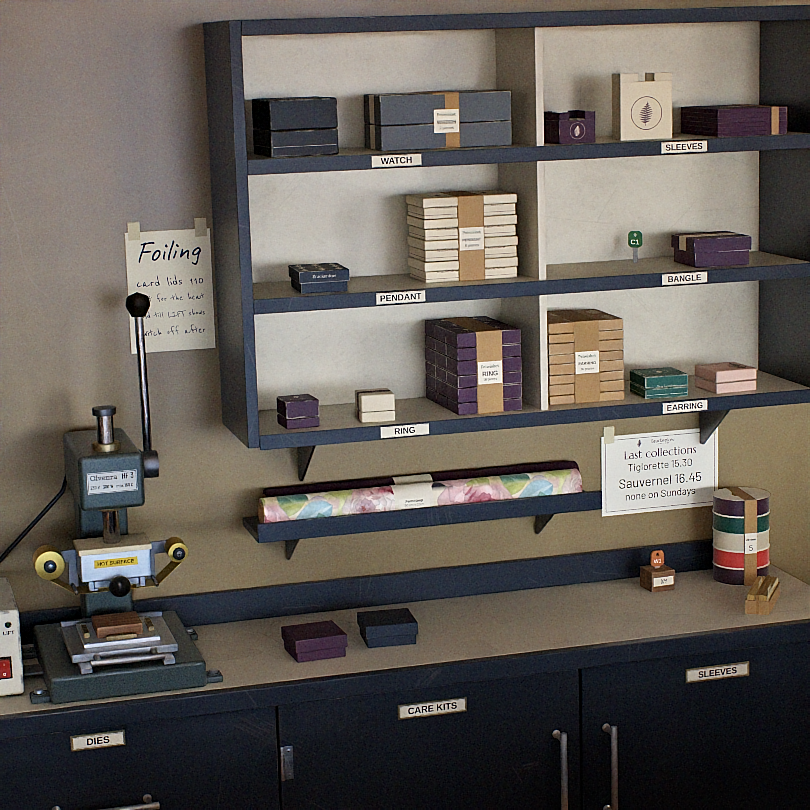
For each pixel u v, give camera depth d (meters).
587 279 2.924
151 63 2.893
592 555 3.213
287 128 2.783
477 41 3.015
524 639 2.928
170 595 3.042
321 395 3.043
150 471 2.826
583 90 3.076
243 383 2.818
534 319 2.949
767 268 3.003
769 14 2.931
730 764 2.993
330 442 2.856
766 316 3.200
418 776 2.851
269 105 2.770
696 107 3.058
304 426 2.869
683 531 3.269
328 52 2.953
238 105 2.734
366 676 2.785
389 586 3.123
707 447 3.251
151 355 2.968
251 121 2.939
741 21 3.130
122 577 2.734
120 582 2.727
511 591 3.184
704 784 2.986
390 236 3.030
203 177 2.943
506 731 2.878
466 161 2.840
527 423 2.937
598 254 3.131
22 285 2.897
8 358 2.909
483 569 3.163
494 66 3.029
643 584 3.178
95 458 2.720
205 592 3.052
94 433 2.879
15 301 2.898
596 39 3.067
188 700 2.717
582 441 3.190
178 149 2.926
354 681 2.781
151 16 2.881
